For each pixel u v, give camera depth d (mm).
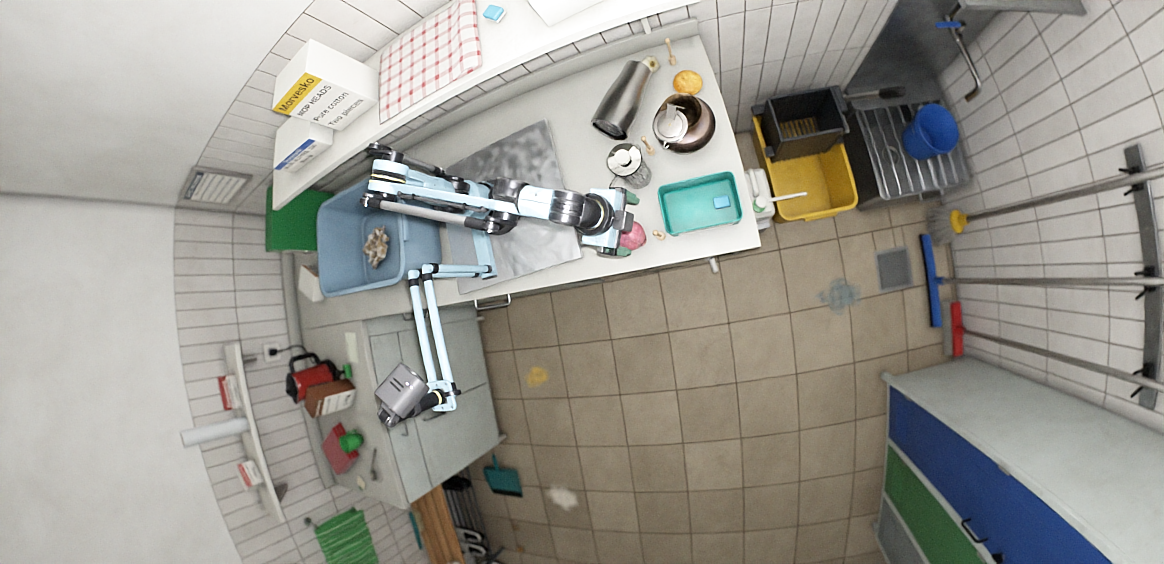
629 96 813
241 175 1008
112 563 388
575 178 961
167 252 975
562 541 1972
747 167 1577
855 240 1374
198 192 978
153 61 391
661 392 1749
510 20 546
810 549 1382
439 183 739
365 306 1318
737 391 1600
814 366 1452
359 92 629
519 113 1031
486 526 2209
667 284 1741
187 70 476
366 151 1176
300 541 1212
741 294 1599
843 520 1325
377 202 551
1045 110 425
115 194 709
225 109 667
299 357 1311
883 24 697
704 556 1620
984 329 931
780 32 809
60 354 474
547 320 1998
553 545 1998
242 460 1111
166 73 444
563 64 905
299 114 615
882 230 1315
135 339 795
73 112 320
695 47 823
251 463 1071
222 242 1235
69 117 320
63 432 413
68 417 450
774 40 850
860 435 1334
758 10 721
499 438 2049
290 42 563
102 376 629
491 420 1991
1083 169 332
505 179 524
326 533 1282
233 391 1076
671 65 851
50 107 248
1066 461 263
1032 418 467
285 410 1391
